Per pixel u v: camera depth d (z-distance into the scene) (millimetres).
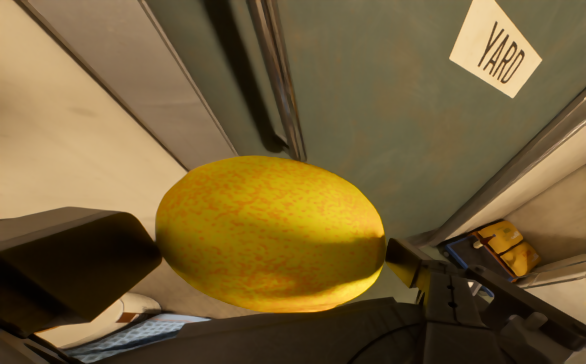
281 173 58
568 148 763
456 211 1076
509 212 1848
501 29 265
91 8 94
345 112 268
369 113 286
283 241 54
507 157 704
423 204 734
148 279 219
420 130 369
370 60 226
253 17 138
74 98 119
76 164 146
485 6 231
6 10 89
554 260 1979
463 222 1128
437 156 479
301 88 219
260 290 56
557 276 1398
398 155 405
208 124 157
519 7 251
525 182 960
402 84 270
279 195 55
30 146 128
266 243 52
